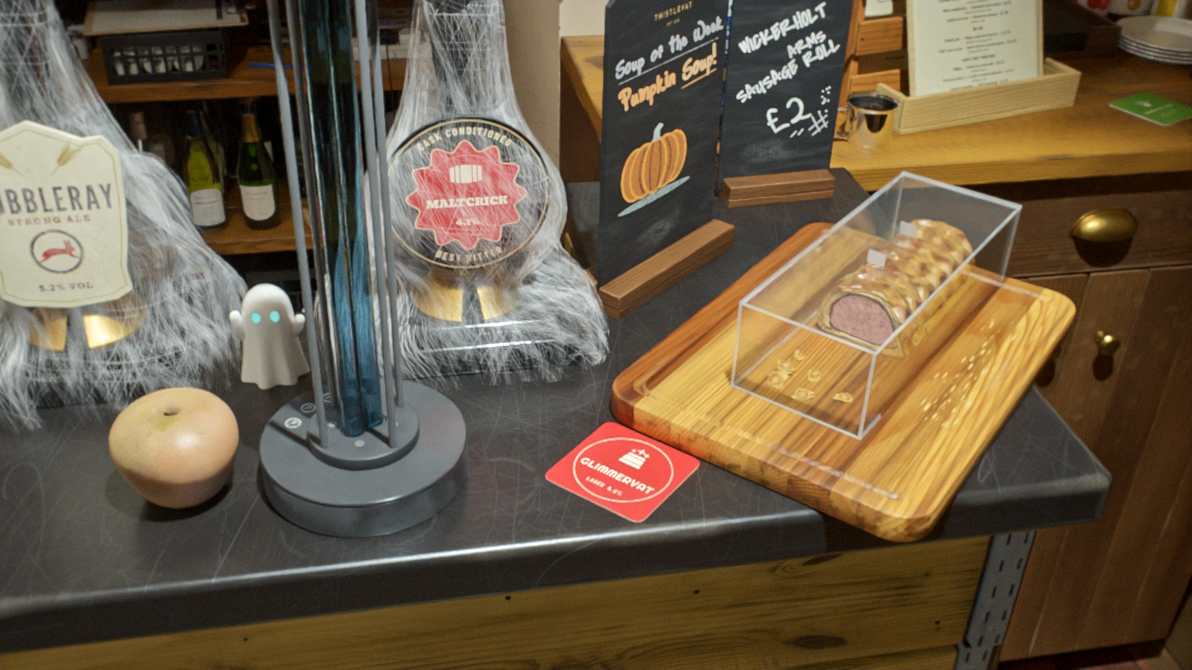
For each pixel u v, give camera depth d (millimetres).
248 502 908
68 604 822
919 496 894
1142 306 1723
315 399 870
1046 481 954
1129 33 1865
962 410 989
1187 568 2070
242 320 1015
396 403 941
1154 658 2248
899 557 1031
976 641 1109
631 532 893
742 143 1346
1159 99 1707
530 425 1000
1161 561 2046
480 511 906
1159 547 2024
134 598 830
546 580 895
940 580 1058
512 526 893
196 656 937
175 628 851
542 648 1007
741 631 1044
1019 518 959
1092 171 1553
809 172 1382
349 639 958
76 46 2595
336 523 870
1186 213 1646
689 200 1222
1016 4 1612
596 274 1167
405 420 926
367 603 873
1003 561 1078
